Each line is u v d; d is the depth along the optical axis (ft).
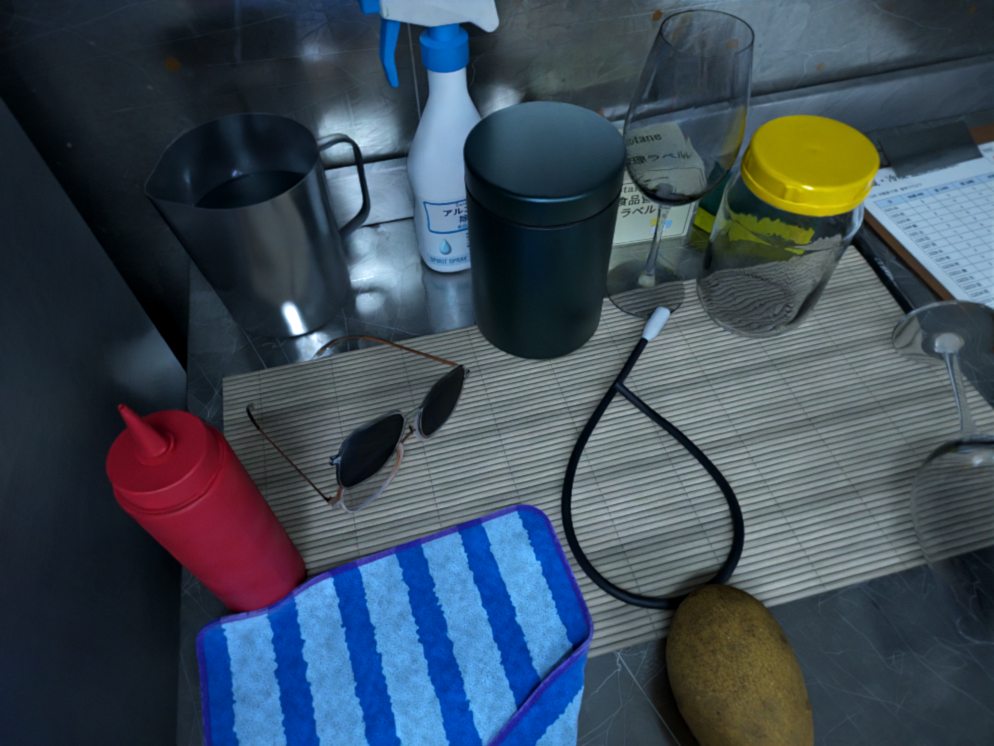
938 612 1.415
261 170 1.851
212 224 1.537
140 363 1.932
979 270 1.978
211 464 1.029
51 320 1.488
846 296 1.933
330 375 1.791
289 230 1.605
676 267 2.024
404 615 1.408
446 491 1.584
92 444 1.548
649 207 1.979
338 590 1.437
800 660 1.361
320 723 1.291
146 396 1.923
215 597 1.452
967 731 1.286
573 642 1.370
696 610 1.264
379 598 1.430
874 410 1.703
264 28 1.679
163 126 1.806
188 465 0.998
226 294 1.770
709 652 1.193
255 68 1.748
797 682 1.174
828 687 1.332
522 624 1.394
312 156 1.751
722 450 1.640
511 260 1.528
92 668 1.356
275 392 1.761
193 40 1.660
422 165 1.743
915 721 1.296
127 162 1.859
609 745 1.276
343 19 1.708
